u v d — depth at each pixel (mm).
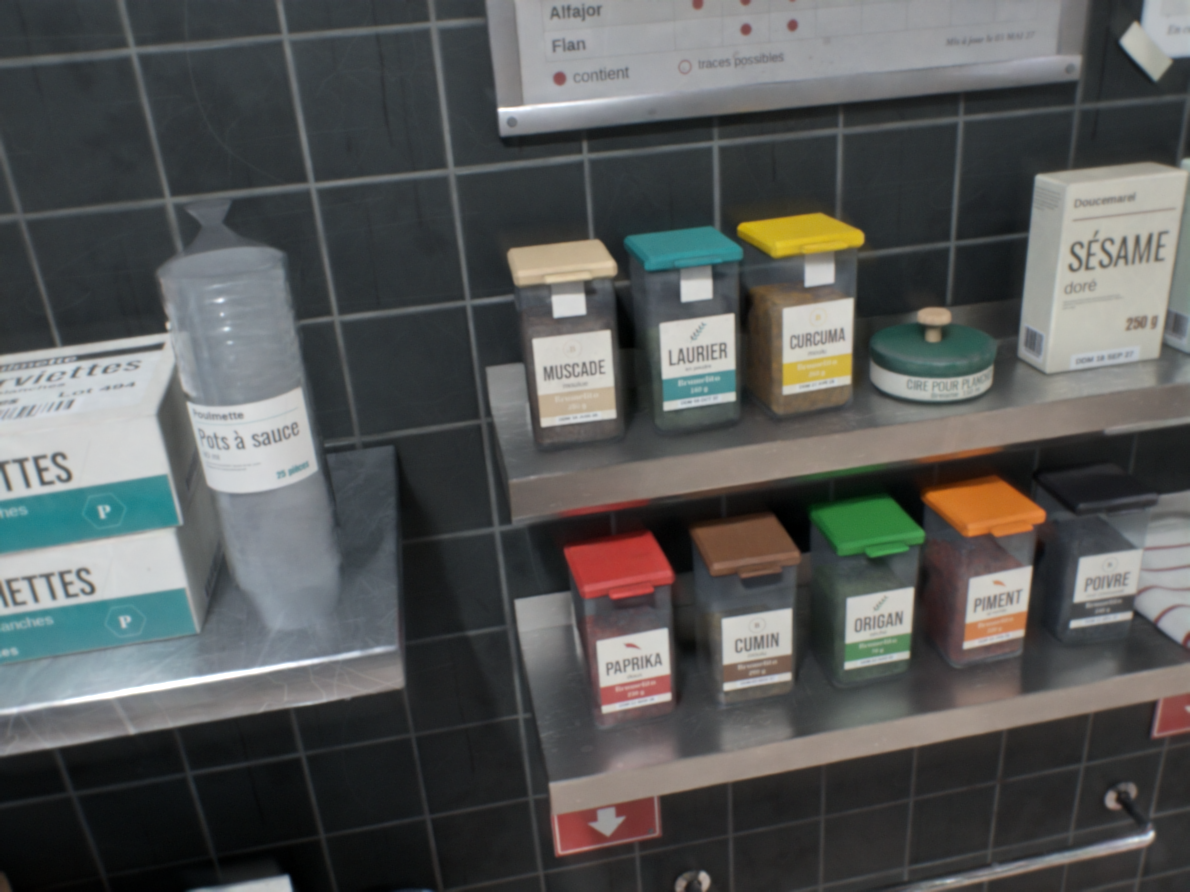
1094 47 821
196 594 612
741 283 847
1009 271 887
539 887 1073
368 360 816
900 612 810
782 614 790
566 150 779
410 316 809
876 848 1141
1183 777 1187
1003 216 866
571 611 940
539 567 920
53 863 952
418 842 1020
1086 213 776
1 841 933
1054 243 791
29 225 732
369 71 733
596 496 742
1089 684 822
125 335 775
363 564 674
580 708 838
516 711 978
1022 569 816
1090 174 791
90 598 590
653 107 767
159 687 571
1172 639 863
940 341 810
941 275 877
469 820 1021
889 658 827
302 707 933
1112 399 790
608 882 1088
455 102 751
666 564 767
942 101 817
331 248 777
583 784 769
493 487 881
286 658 585
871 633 813
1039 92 828
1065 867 1213
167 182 738
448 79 744
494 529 897
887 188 837
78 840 947
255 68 719
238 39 710
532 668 891
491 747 990
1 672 592
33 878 955
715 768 786
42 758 906
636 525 921
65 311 760
